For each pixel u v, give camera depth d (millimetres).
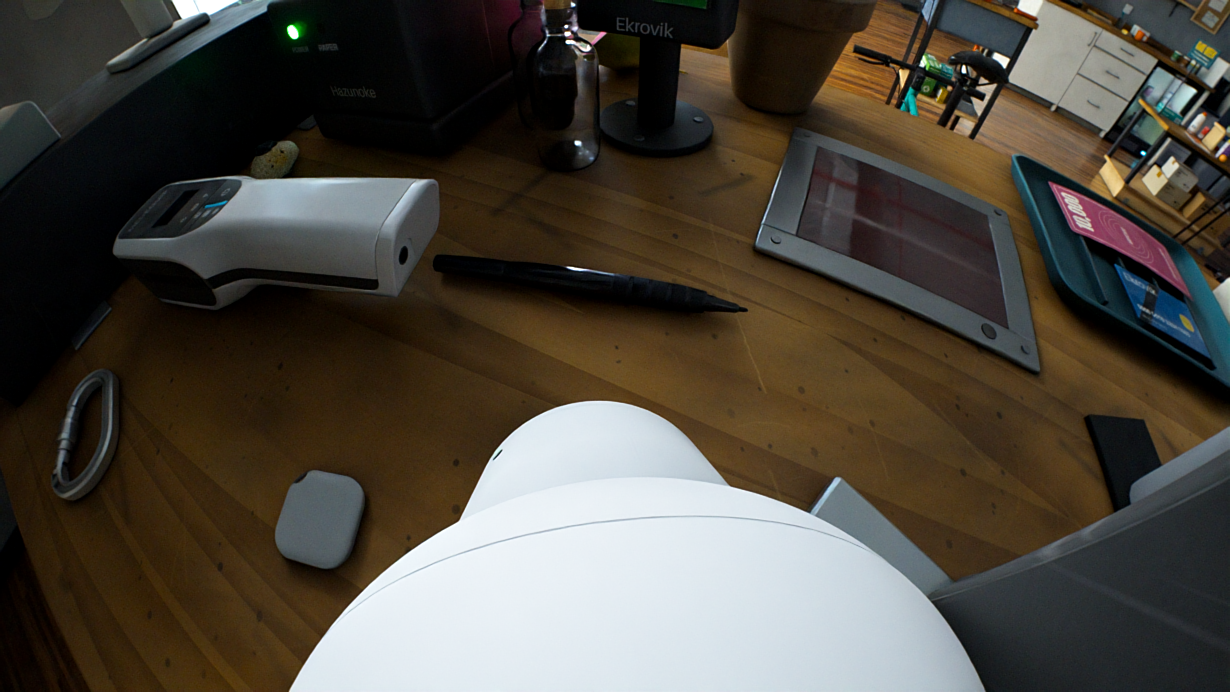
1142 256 193
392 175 264
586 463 66
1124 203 1823
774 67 251
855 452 154
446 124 248
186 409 178
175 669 116
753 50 249
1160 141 1409
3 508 904
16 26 555
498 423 168
